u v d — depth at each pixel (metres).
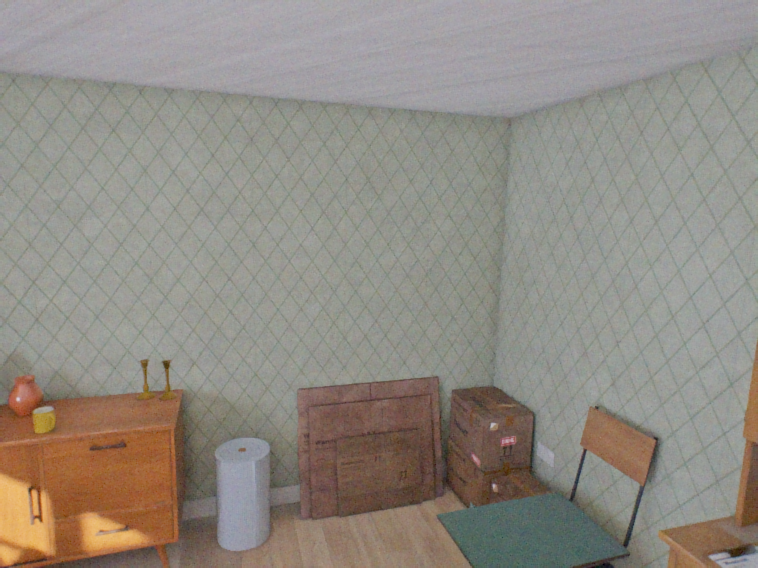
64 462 2.174
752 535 1.493
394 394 3.076
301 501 2.876
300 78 2.202
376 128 2.811
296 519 2.875
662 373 2.047
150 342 2.640
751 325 1.701
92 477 2.219
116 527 2.287
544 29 1.539
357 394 3.007
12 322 2.436
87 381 2.580
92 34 1.699
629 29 1.529
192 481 2.833
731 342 1.768
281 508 2.973
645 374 2.129
